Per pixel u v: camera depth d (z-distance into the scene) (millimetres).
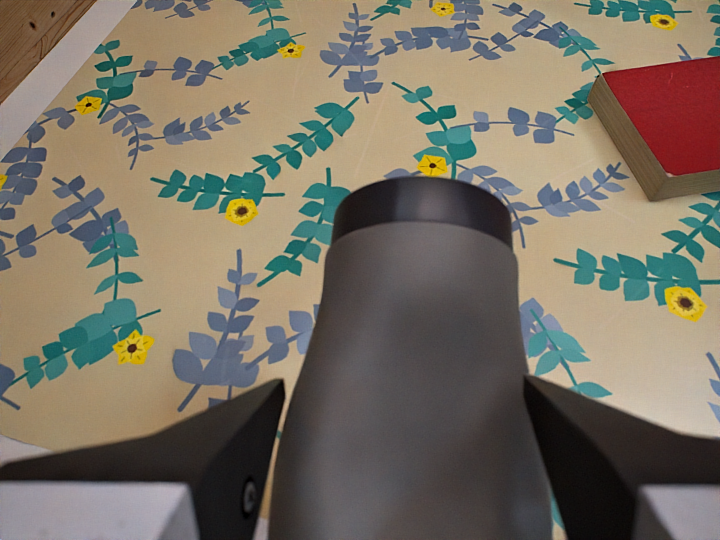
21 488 75
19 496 73
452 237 131
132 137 397
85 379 293
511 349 135
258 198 359
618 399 275
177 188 367
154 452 87
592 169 362
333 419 119
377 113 401
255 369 292
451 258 129
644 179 346
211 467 83
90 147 393
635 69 378
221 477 87
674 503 64
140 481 78
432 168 368
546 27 451
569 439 95
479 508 123
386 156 376
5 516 69
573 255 324
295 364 293
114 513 69
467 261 130
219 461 86
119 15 491
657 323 298
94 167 382
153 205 360
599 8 463
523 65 425
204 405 282
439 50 440
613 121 370
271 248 336
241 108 410
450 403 128
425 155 375
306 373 132
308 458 117
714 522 61
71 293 324
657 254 322
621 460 77
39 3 445
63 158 388
